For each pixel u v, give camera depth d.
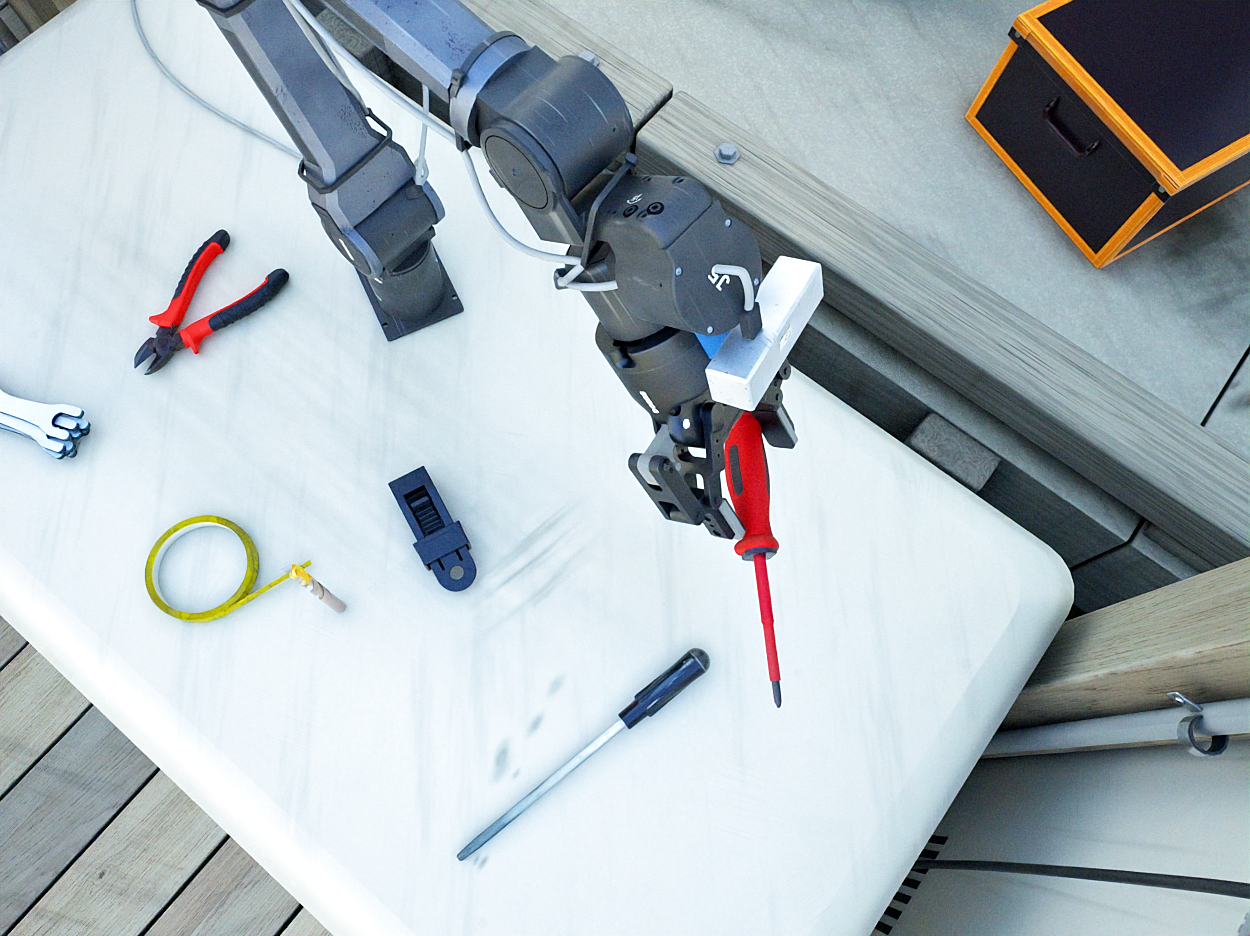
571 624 0.771
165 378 0.838
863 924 0.716
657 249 0.427
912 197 1.671
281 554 0.784
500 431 0.830
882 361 1.558
